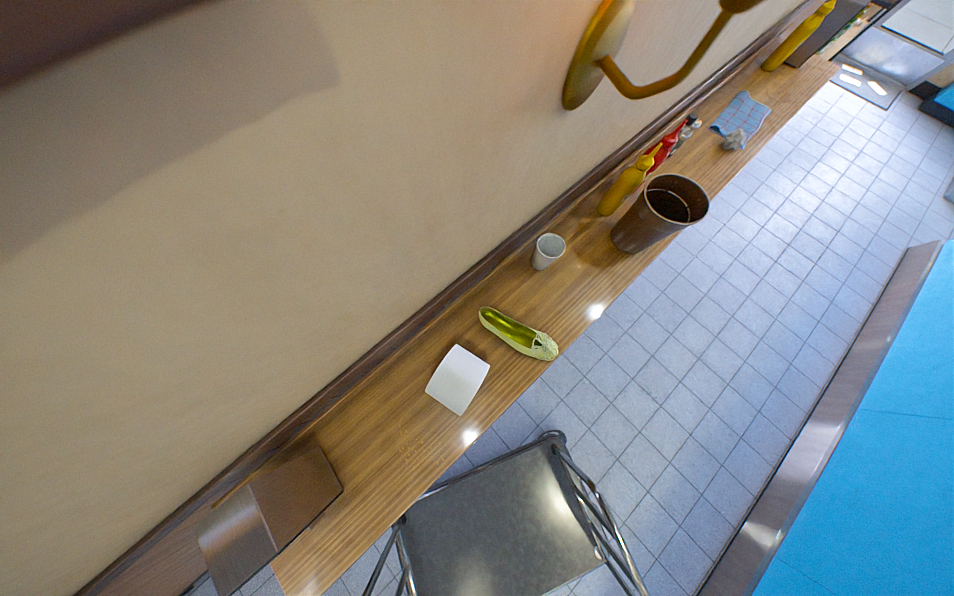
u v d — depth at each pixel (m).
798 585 1.007
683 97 0.630
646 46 0.292
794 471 1.292
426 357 0.543
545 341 0.520
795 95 0.808
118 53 0.071
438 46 0.133
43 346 0.110
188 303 0.144
